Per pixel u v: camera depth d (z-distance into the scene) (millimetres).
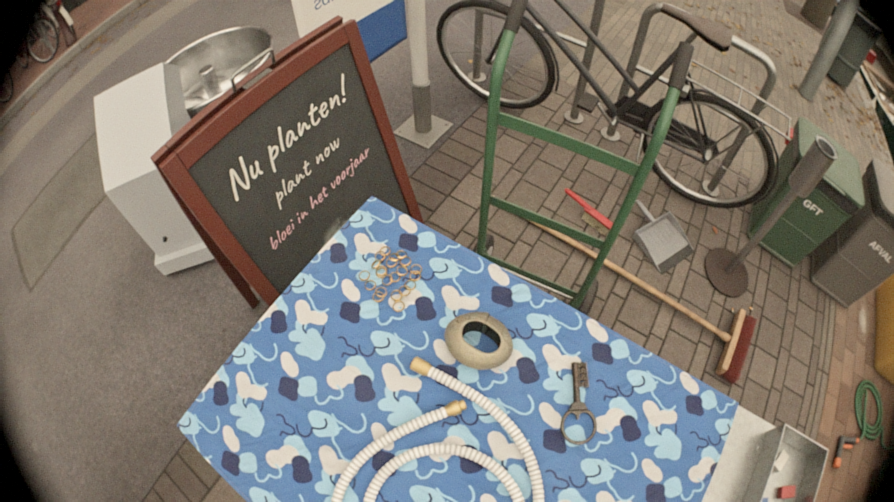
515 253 1760
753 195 1600
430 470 555
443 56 2126
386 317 679
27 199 2020
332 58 975
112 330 1534
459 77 2214
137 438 1290
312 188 1088
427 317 680
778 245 1687
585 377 616
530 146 2087
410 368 624
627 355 642
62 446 1200
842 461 1170
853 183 1212
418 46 1685
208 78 1681
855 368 1401
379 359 642
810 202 1395
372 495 521
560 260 1743
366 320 676
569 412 587
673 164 2054
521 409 602
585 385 609
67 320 1541
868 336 1483
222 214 881
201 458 1285
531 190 1935
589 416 593
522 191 1931
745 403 1387
